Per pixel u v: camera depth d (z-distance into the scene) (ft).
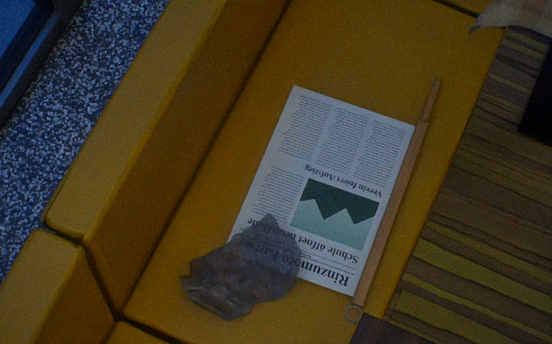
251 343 7.265
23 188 6.538
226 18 7.170
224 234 7.567
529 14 7.407
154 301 7.352
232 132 7.884
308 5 8.344
